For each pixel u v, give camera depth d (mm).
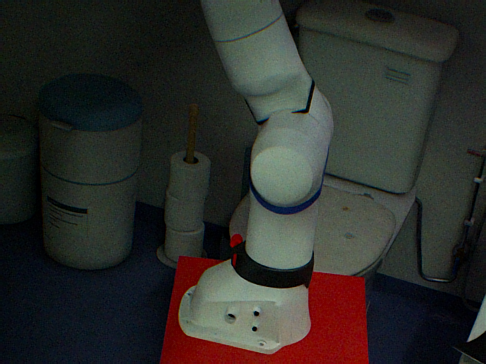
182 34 3227
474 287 3392
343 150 3078
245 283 1953
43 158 3191
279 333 1980
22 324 3110
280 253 1910
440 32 2918
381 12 2934
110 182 3191
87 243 3287
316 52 2942
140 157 3478
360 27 2874
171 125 3390
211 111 3329
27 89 3462
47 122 3107
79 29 3308
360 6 2971
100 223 3257
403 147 3022
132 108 3137
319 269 2706
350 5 2965
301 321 2012
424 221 3324
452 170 3215
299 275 1945
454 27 2969
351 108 3002
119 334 3140
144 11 3222
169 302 3286
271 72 1740
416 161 3057
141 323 3192
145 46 3278
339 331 2061
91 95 3129
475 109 3103
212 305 1970
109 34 3290
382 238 2855
